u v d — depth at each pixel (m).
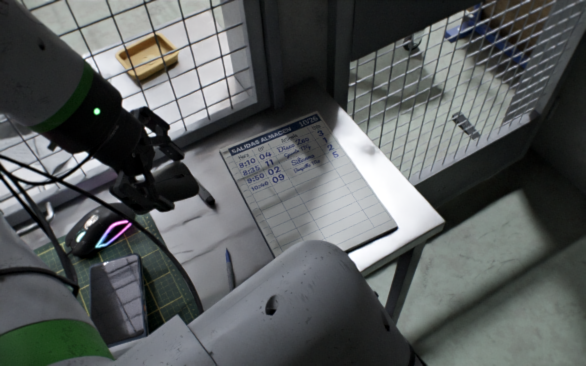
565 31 1.517
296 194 0.909
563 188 2.014
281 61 0.950
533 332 1.700
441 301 1.777
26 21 0.512
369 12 0.986
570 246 1.870
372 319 0.336
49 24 2.785
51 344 0.326
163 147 0.755
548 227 1.919
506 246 1.884
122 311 0.764
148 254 0.865
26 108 0.539
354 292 0.335
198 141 1.006
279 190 0.916
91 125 0.585
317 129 0.993
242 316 0.323
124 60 1.147
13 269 0.364
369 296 0.346
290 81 1.072
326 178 0.925
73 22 2.784
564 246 1.871
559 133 1.967
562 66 1.669
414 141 2.188
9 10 0.496
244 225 0.891
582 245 1.870
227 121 1.007
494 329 1.712
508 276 1.817
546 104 1.803
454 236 1.919
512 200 1.995
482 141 1.789
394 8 1.015
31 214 0.560
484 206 1.986
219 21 2.722
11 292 0.347
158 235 0.885
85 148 0.603
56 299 0.363
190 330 0.345
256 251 0.861
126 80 1.117
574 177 2.002
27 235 0.903
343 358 0.318
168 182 0.744
